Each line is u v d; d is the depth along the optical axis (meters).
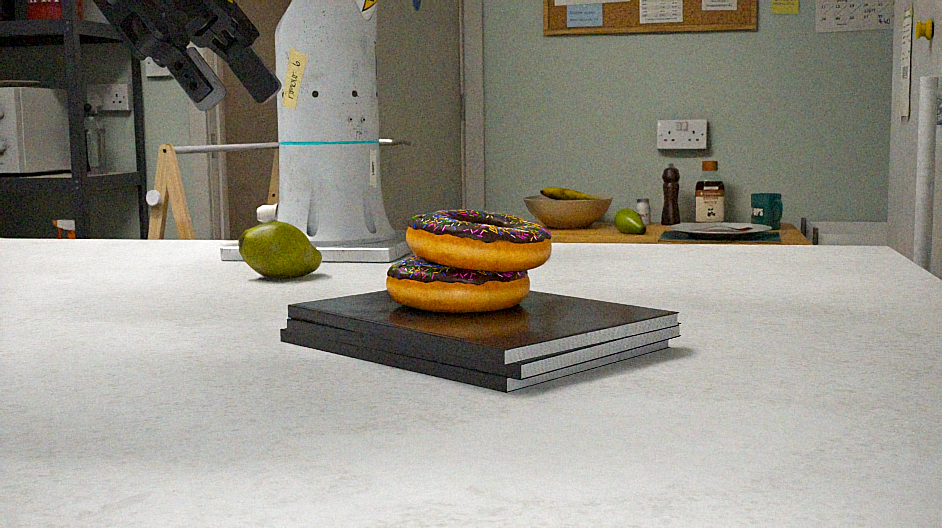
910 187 1.704
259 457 0.515
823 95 3.069
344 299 0.808
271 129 5.041
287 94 1.276
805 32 3.057
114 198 3.548
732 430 0.549
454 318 0.723
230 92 5.057
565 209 2.950
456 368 0.660
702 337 0.784
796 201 3.122
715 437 0.537
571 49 3.193
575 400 0.612
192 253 1.348
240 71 0.769
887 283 1.025
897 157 1.812
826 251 1.277
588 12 3.159
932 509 0.433
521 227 0.751
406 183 2.793
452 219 0.736
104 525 0.429
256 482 0.479
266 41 4.990
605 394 0.625
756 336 0.785
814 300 0.936
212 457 0.516
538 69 3.220
